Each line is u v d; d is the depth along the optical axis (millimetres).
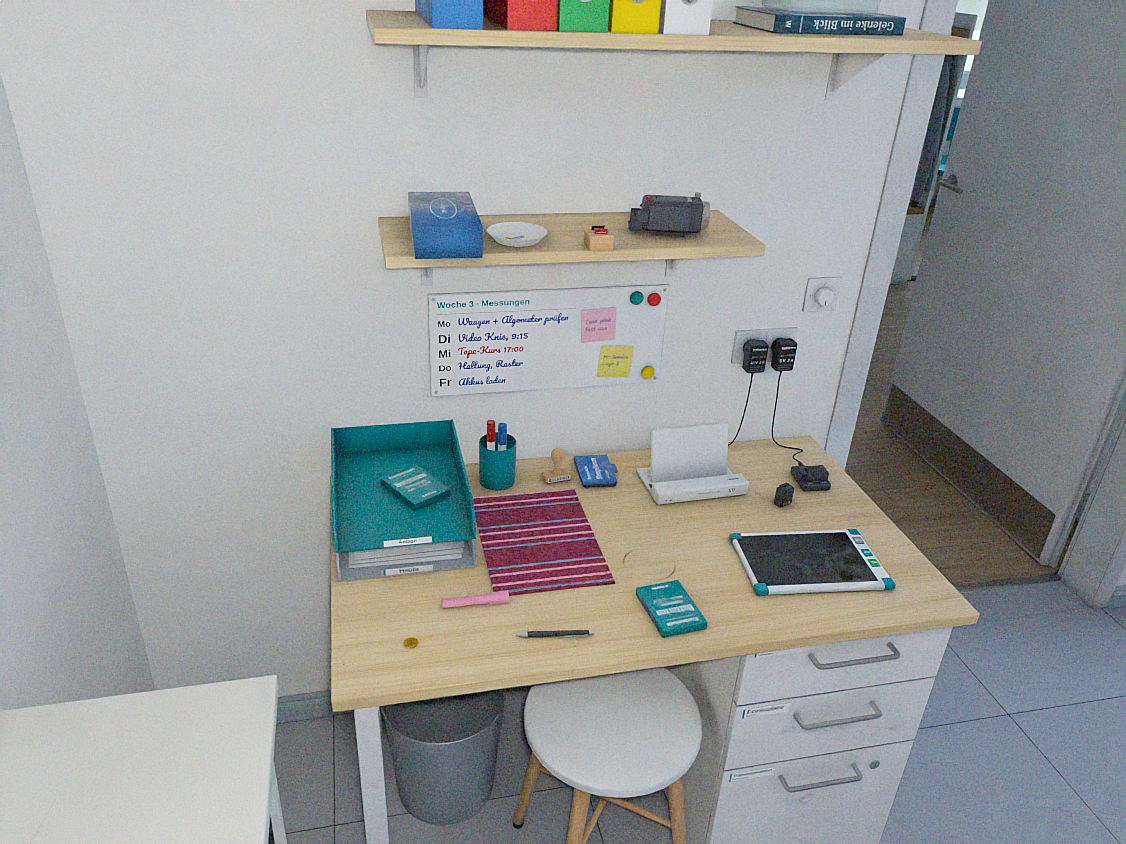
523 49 1600
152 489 1861
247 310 1720
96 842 1047
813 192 1868
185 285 1671
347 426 1891
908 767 2203
